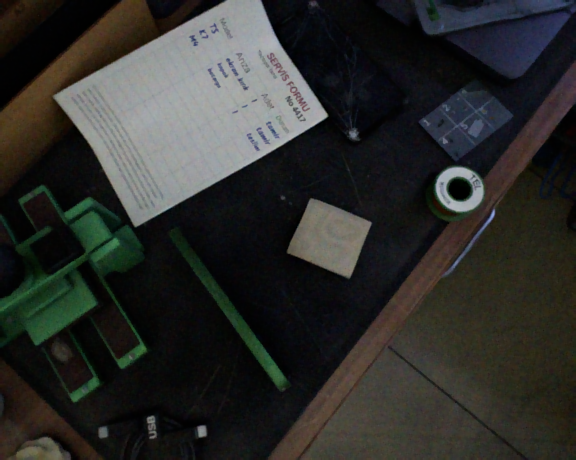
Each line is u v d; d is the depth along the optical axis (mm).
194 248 358
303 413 382
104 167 435
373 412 1080
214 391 384
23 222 423
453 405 1082
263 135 439
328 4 477
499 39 438
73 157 439
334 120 434
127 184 430
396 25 469
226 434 376
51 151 441
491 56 433
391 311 401
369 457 1056
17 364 392
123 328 382
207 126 442
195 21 418
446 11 445
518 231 1183
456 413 1077
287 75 446
